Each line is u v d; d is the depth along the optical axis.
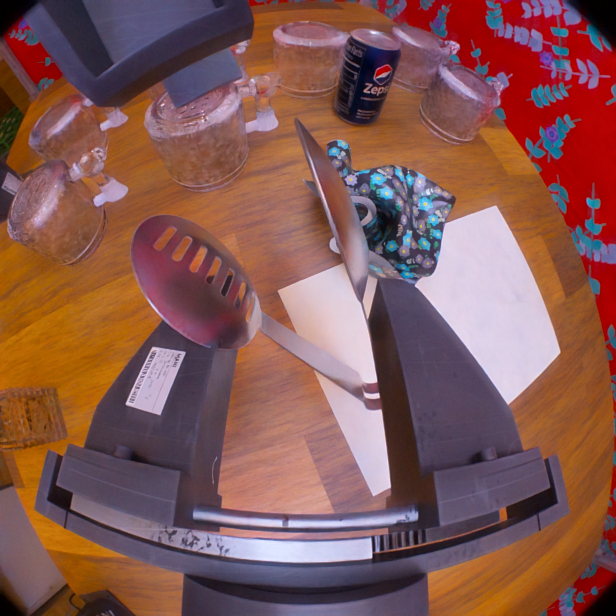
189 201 0.264
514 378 0.249
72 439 0.211
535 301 0.268
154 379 0.071
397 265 0.232
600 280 0.261
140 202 0.261
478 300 0.262
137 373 0.073
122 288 0.243
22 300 0.232
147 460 0.056
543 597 0.176
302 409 0.234
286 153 0.280
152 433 0.061
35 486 0.190
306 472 0.224
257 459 0.224
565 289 0.276
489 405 0.067
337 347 0.245
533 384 0.249
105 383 0.226
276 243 0.260
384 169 0.200
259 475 0.221
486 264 0.271
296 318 0.248
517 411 0.243
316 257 0.259
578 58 0.117
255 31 0.343
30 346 0.224
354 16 0.382
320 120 0.293
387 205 0.205
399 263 0.228
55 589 0.427
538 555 0.202
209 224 0.260
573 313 0.271
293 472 0.223
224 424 0.087
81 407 0.219
